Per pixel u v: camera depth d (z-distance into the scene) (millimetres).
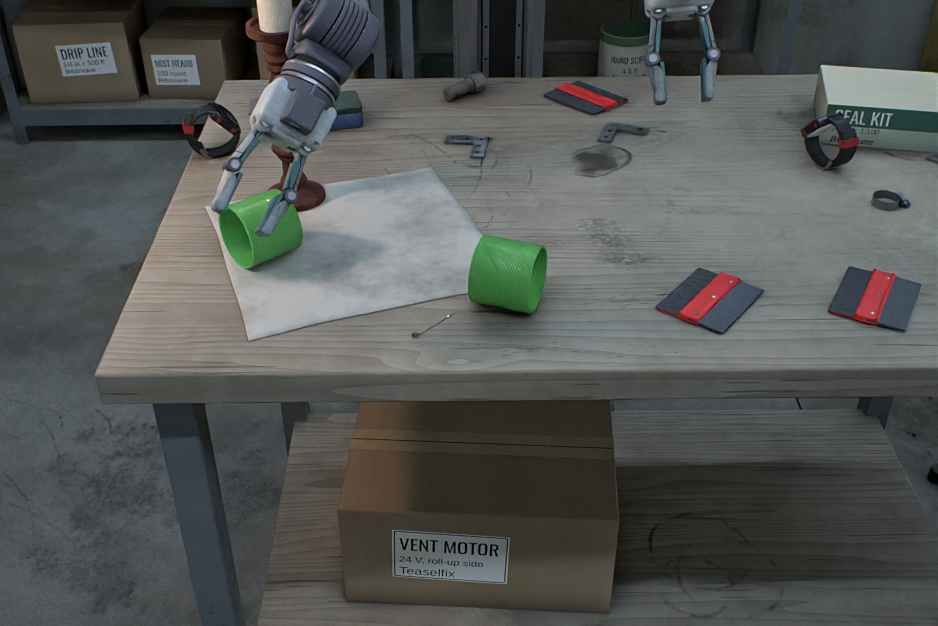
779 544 1720
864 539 1727
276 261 1236
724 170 1415
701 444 1917
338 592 1648
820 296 1169
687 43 3730
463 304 1163
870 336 1108
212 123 1549
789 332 1115
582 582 1571
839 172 1407
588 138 1497
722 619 1599
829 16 3676
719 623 1593
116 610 1898
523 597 1599
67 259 2867
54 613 1893
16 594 1929
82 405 2365
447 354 1089
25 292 2738
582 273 1212
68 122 3403
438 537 1536
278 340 1112
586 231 1288
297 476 1859
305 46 1081
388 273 1214
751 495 1811
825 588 1646
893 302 1150
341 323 1136
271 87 1069
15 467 2203
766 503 1796
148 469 2195
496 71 1954
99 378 1069
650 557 1700
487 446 1623
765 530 1745
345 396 1083
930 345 1094
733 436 1934
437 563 1568
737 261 1230
